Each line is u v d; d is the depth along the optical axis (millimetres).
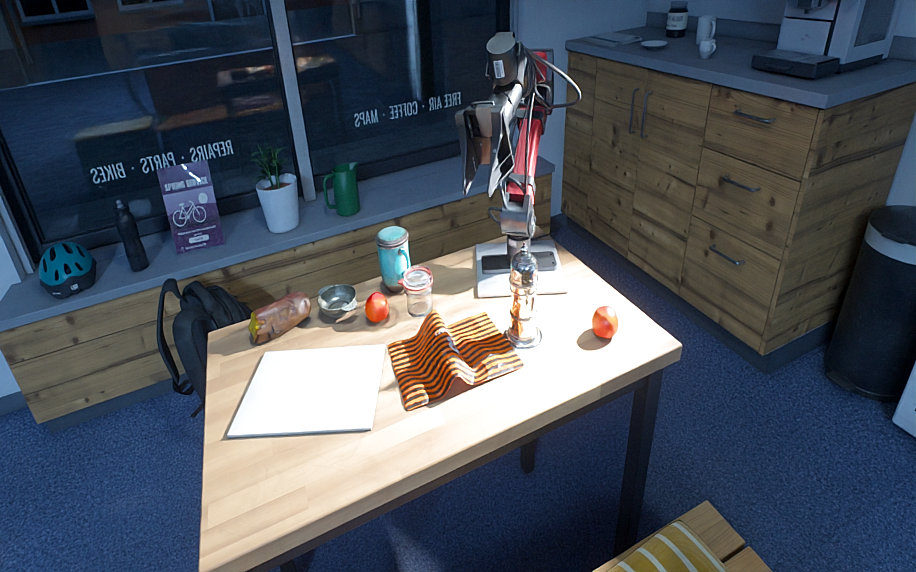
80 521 1746
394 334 1089
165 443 2005
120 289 1971
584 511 1623
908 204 1894
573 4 2693
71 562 1624
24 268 2111
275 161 2186
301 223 2316
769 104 1747
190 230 2141
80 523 1739
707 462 1732
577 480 1717
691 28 2627
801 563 1438
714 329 2239
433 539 1588
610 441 1837
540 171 2626
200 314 1754
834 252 1919
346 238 2311
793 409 1886
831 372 1954
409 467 805
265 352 1064
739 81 1811
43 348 1941
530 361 984
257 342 1083
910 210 1752
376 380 966
